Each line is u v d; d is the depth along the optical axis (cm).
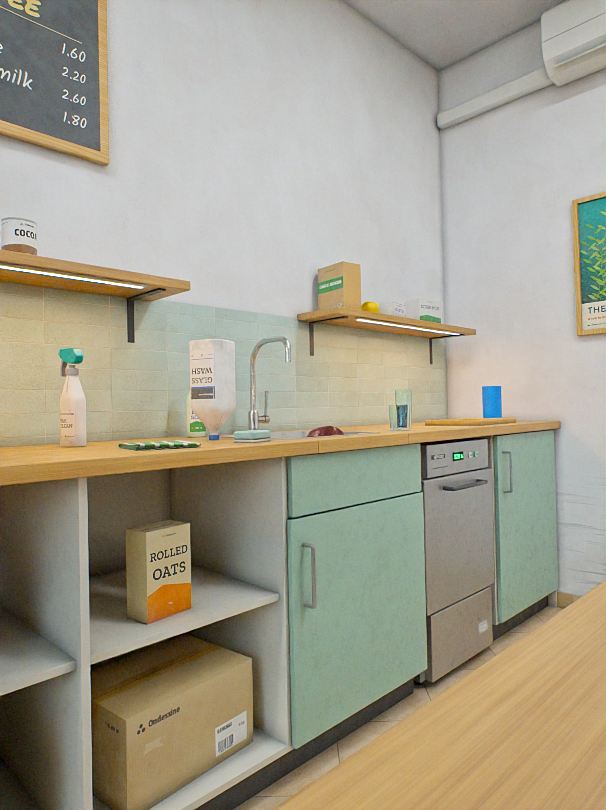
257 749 145.7
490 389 271.0
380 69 279.7
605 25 238.6
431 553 195.4
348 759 14.0
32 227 146.0
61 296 165.6
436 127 315.1
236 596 147.1
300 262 236.9
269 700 152.2
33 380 159.5
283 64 232.8
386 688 173.8
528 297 282.1
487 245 297.5
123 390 178.6
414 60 301.2
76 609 111.2
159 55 191.7
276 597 148.3
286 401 228.1
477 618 217.1
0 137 155.7
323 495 156.4
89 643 111.0
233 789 139.5
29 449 139.9
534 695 16.8
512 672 18.3
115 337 177.1
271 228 225.8
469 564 213.4
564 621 22.4
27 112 158.4
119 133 180.7
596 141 259.2
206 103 205.0
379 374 271.7
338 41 257.7
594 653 19.5
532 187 280.3
